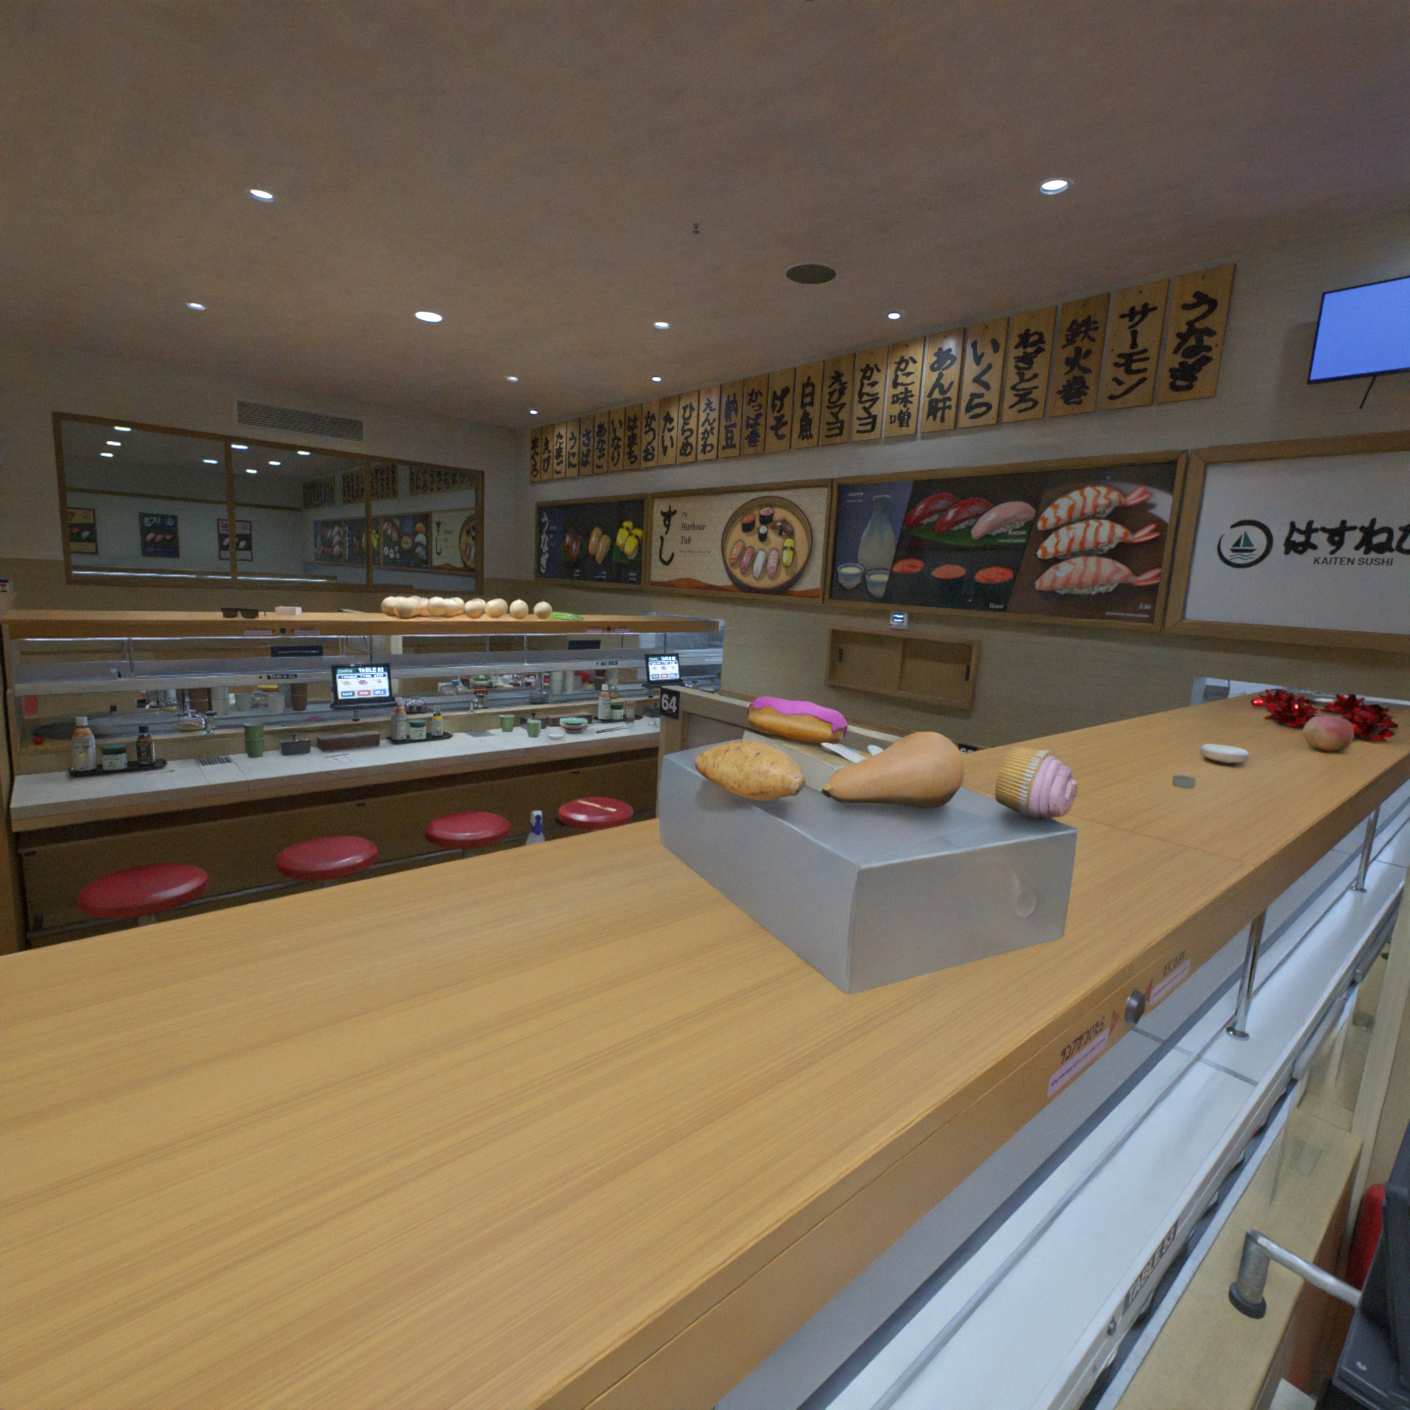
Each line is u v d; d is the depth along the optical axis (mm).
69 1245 318
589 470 5843
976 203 2392
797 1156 389
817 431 4091
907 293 3155
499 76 1897
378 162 2340
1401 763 1561
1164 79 1777
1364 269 2383
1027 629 3291
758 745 657
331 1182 357
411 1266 317
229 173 2459
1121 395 2926
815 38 1705
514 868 740
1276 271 2552
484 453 6595
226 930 589
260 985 517
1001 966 598
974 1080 460
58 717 3309
